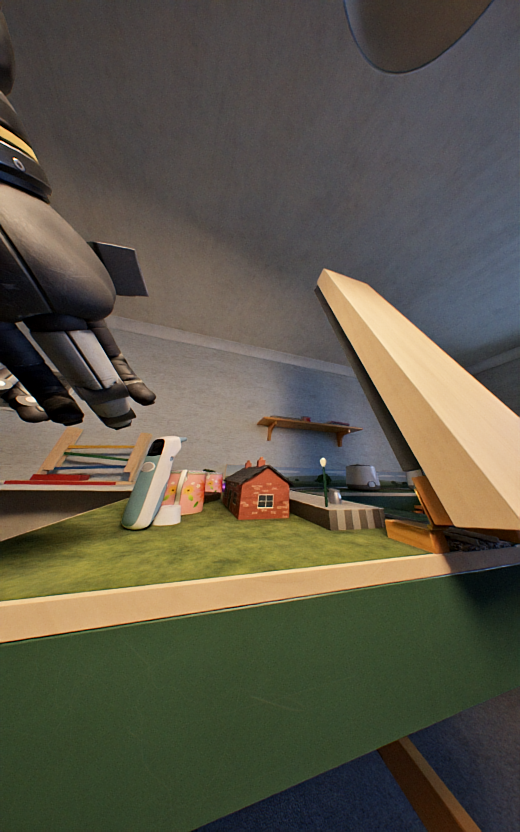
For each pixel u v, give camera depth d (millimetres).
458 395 259
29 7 498
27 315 86
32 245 75
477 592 181
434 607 163
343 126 653
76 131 679
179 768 94
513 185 771
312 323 1495
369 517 282
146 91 604
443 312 1361
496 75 564
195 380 1515
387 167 736
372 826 437
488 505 157
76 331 98
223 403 1492
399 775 339
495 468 173
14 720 87
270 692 114
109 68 571
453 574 182
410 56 444
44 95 615
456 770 526
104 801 85
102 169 763
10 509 886
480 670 151
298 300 1304
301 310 1381
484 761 544
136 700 99
